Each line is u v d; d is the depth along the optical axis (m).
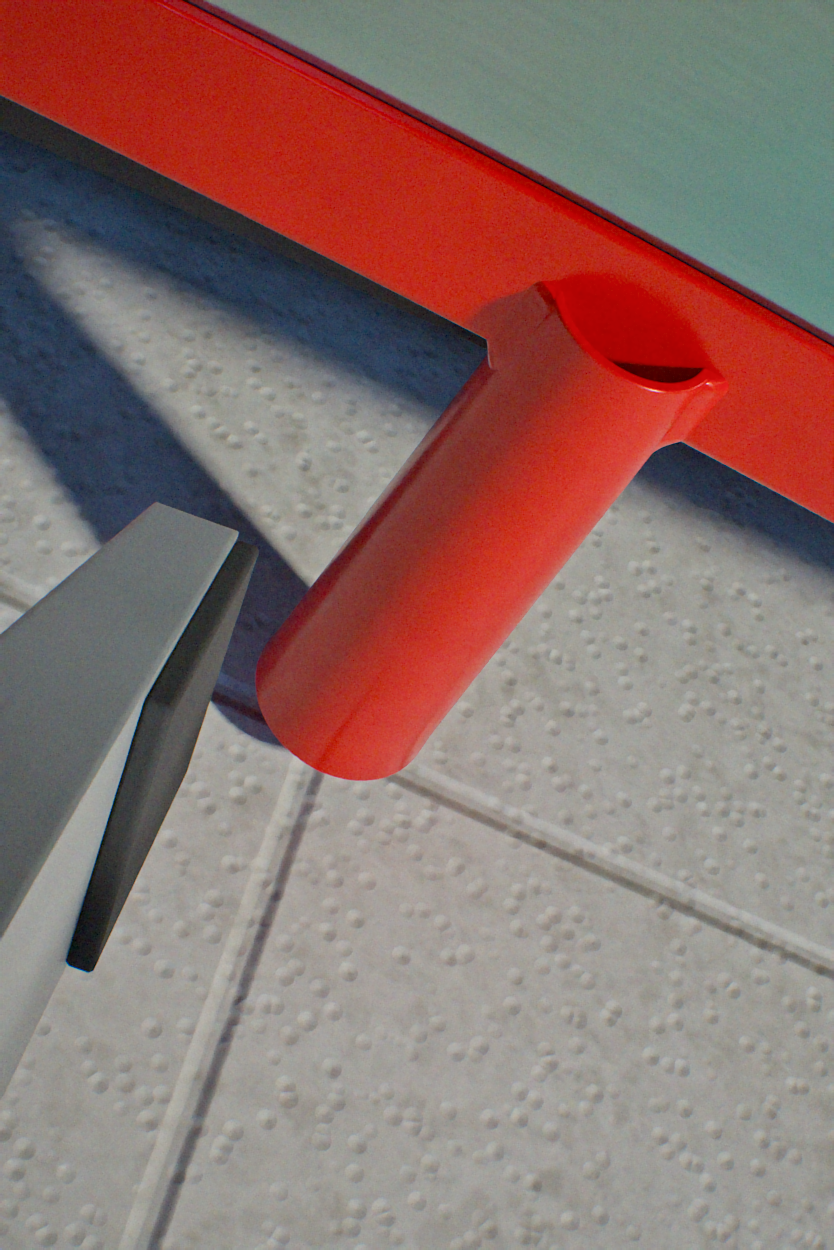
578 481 0.297
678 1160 0.368
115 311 0.424
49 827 0.093
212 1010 0.346
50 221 0.431
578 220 0.272
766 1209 0.370
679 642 0.440
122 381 0.414
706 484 0.472
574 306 0.284
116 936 0.346
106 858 0.116
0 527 0.382
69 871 0.103
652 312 0.282
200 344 0.429
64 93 0.274
